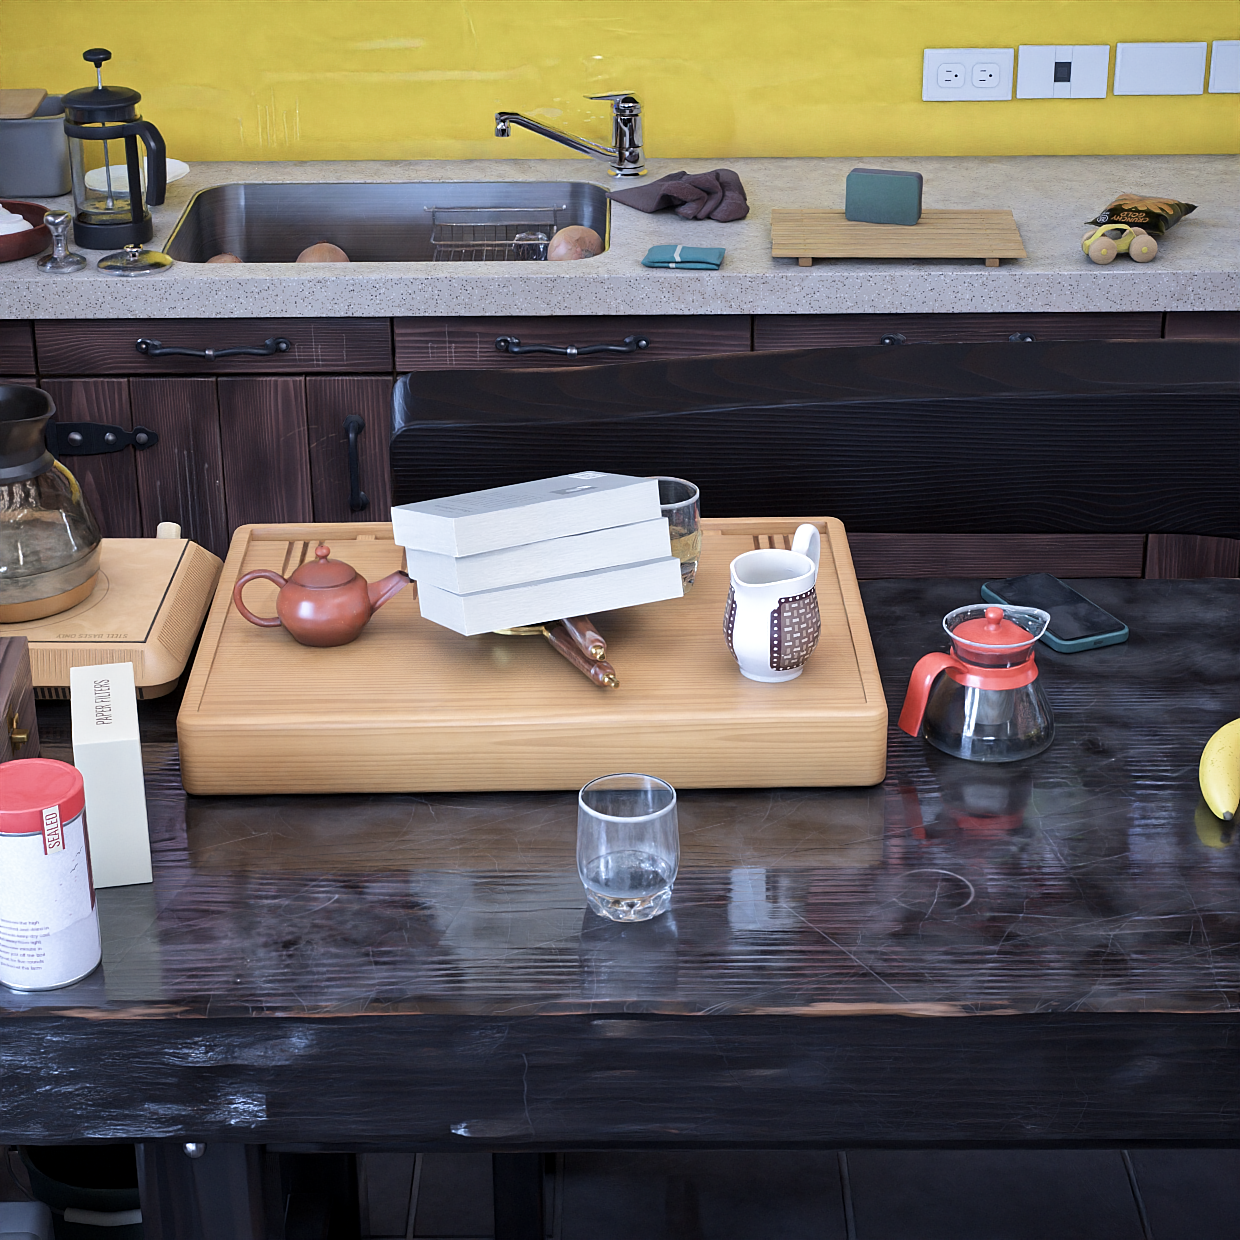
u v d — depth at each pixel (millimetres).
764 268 3111
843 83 3529
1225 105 3540
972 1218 2693
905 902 1829
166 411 3188
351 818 1944
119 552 2251
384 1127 1750
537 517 1990
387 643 2070
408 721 1946
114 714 1846
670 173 3501
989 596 2280
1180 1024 1715
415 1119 1748
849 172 3498
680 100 3540
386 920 1812
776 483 2406
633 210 3341
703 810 1951
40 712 2107
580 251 3241
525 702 1970
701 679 2004
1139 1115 1742
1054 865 1873
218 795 1978
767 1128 1751
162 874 1872
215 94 3538
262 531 2278
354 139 3564
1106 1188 2737
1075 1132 1747
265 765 1958
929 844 1902
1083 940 1781
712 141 3563
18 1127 1751
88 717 1842
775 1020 1715
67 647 2086
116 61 3520
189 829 1931
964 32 3500
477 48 3511
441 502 2044
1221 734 1971
